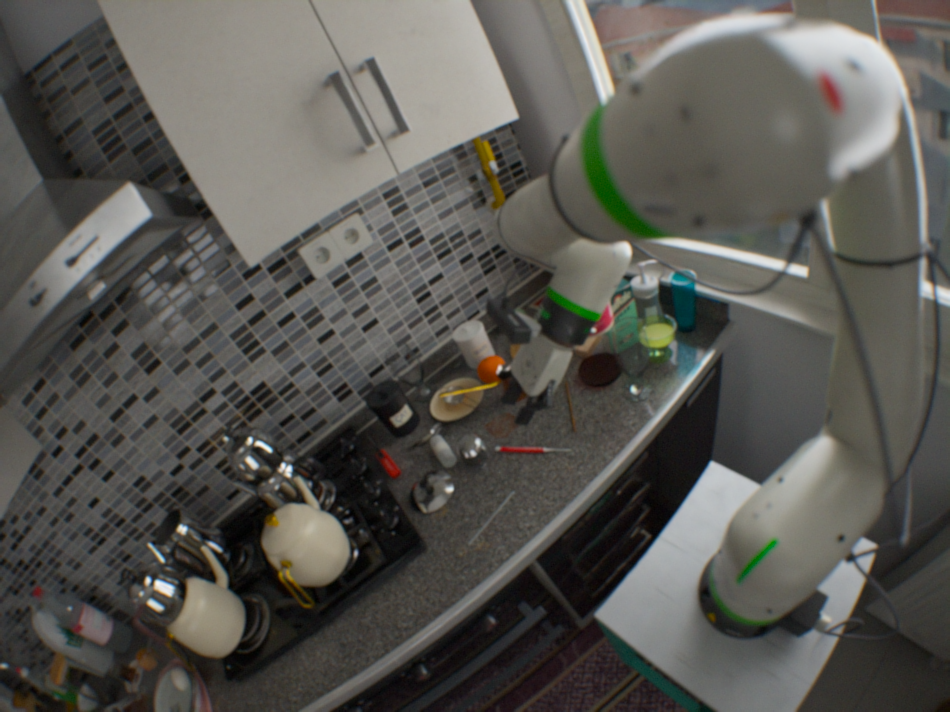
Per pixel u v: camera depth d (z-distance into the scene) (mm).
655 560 516
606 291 578
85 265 281
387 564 673
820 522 252
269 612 663
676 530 536
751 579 272
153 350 715
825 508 257
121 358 672
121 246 321
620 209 238
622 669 1006
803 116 101
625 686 955
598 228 289
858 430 268
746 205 149
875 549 221
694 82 125
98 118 458
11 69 243
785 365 747
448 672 670
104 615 698
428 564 687
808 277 604
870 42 117
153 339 708
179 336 743
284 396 945
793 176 121
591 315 595
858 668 586
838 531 242
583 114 817
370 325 1012
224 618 574
